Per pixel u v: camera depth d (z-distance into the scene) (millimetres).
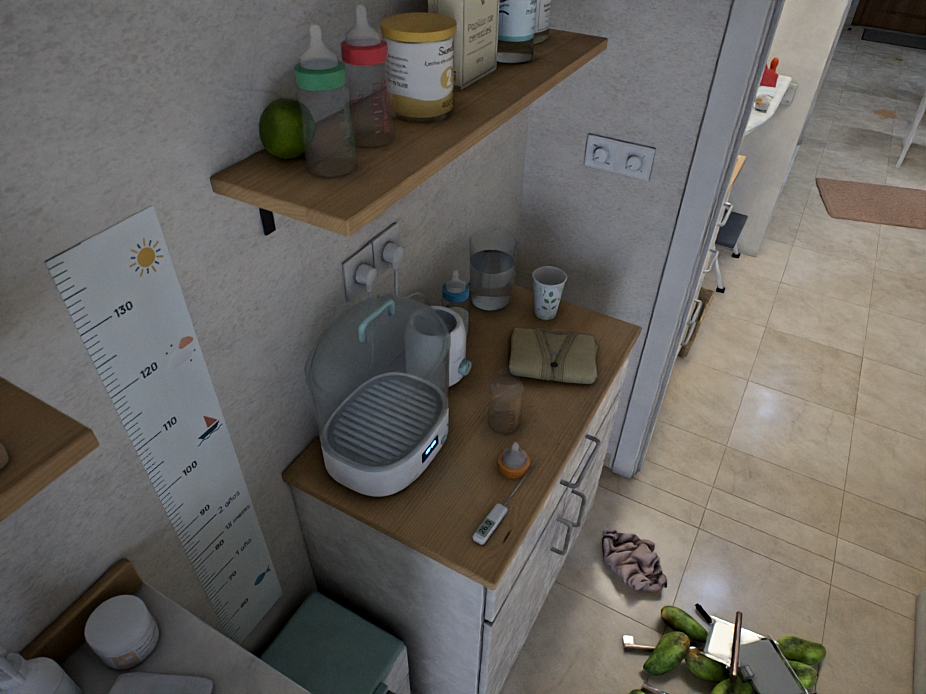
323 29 902
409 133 922
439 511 1128
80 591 855
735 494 2172
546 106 1602
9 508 499
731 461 2280
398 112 952
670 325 1773
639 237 1682
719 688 1628
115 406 804
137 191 731
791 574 1949
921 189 3918
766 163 3007
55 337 702
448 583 1128
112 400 796
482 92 1053
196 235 828
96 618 827
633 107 1497
